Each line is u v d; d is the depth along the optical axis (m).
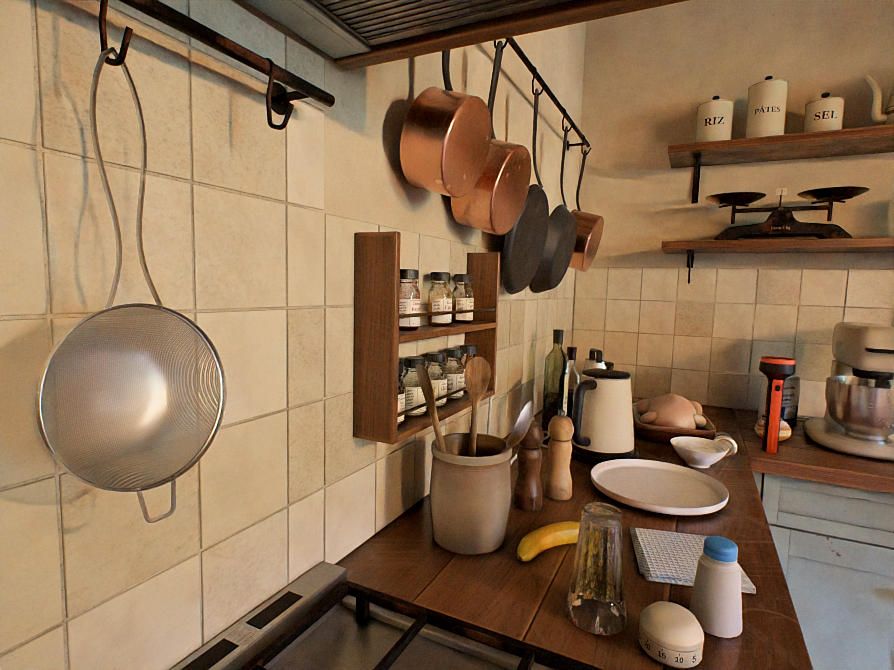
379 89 0.795
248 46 0.554
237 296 0.564
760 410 1.667
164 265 0.484
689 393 1.934
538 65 1.504
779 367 1.314
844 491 1.273
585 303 2.083
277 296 0.617
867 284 1.670
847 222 1.689
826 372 1.738
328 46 0.640
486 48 1.155
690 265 1.853
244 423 0.584
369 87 0.771
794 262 1.763
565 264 1.590
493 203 0.950
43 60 0.385
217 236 0.535
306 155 0.646
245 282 0.572
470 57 1.082
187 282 0.507
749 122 1.665
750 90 1.664
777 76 1.744
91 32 0.414
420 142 0.776
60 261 0.405
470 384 0.915
